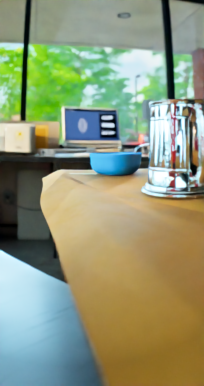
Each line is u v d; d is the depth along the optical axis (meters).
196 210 0.271
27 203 2.854
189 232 0.202
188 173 0.342
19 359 0.161
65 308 0.239
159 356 0.080
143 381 0.074
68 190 0.451
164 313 0.101
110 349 0.093
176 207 0.292
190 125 0.351
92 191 0.412
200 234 0.194
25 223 2.793
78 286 0.159
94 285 0.152
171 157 0.353
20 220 2.795
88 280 0.161
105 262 0.175
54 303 0.248
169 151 0.356
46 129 3.066
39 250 2.463
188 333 0.084
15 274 0.313
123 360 0.085
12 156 2.344
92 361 0.161
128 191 0.409
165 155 0.359
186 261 0.147
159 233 0.206
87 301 0.138
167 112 0.366
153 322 0.099
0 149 2.377
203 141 0.311
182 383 0.069
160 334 0.090
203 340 0.078
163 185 0.354
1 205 2.879
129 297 0.125
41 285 0.288
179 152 0.349
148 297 0.118
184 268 0.137
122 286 0.138
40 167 2.977
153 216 0.260
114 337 0.100
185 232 0.203
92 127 2.896
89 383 0.142
